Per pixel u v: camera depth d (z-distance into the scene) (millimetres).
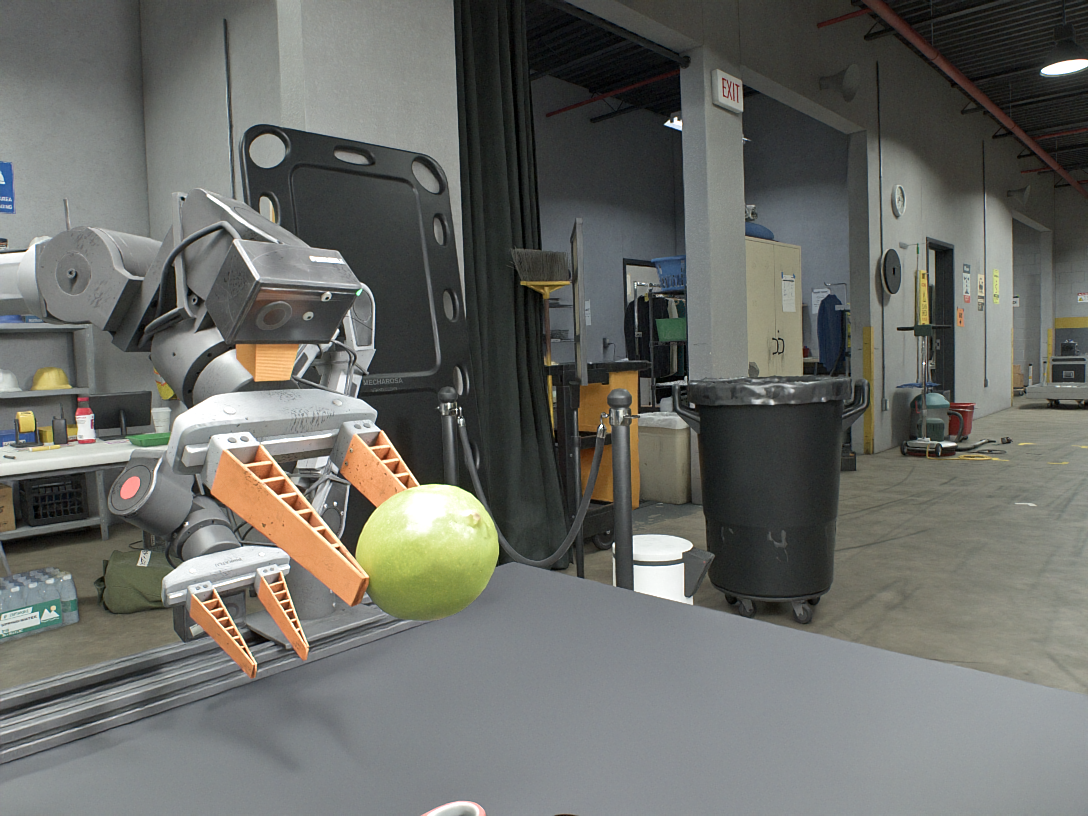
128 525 4985
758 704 737
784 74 5505
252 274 362
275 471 365
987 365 9959
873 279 6849
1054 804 544
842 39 6274
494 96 3525
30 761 661
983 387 9829
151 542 4146
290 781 627
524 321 3624
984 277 9762
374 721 732
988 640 2541
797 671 808
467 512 332
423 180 3163
